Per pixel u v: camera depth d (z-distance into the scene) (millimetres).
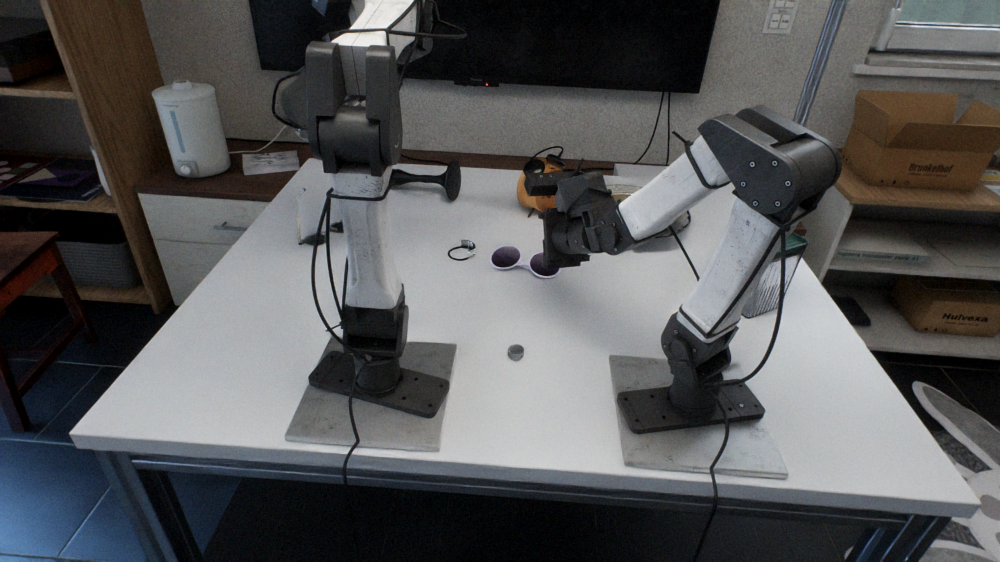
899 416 846
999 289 2081
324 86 609
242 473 810
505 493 796
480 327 984
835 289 2260
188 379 860
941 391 1902
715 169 641
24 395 1757
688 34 1777
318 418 791
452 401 840
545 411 830
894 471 763
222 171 1890
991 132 1601
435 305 1032
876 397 876
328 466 774
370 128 620
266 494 1232
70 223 2262
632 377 878
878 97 1835
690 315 735
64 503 1462
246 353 911
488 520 1197
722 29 1832
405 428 781
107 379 1823
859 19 1789
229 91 2063
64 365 1869
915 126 1602
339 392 829
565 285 1098
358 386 818
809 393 878
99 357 1905
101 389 1787
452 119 2057
